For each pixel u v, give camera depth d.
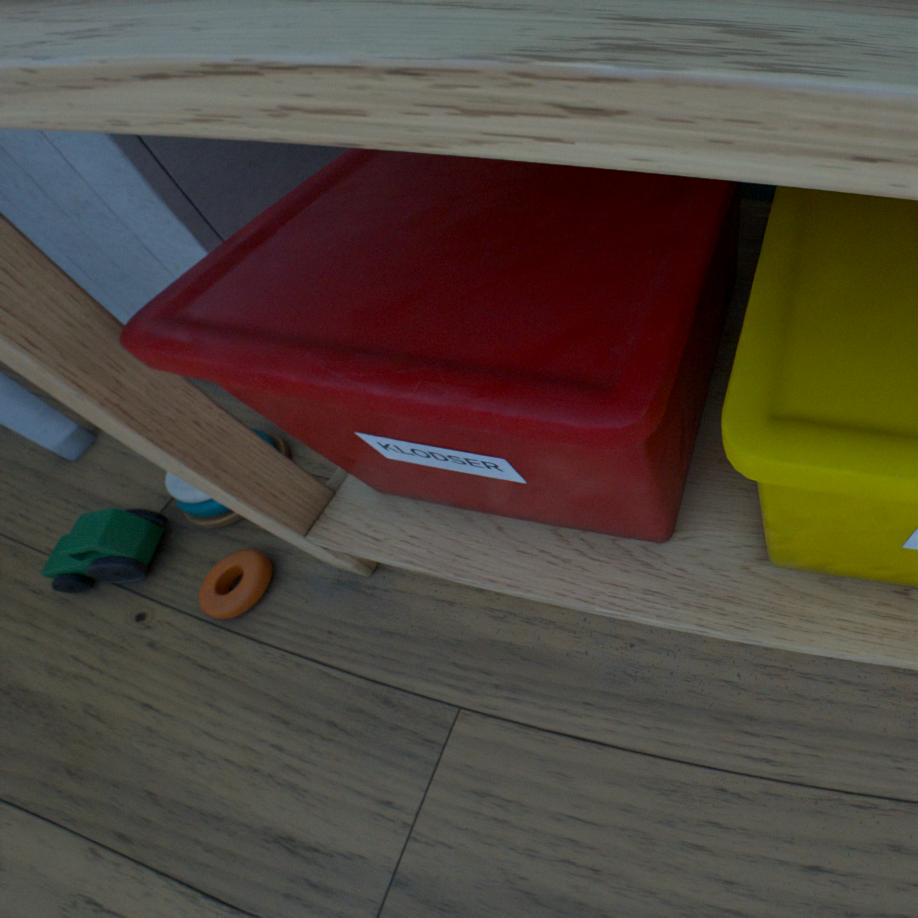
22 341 0.202
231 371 0.226
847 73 0.067
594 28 0.079
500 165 0.372
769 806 0.352
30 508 0.457
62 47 0.081
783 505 0.273
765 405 0.222
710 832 0.339
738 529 0.404
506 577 0.368
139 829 0.298
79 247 0.448
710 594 0.368
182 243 0.410
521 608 0.444
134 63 0.075
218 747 0.342
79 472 0.494
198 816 0.310
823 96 0.066
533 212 0.329
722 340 0.551
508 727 0.378
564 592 0.364
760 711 0.397
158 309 0.248
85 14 0.100
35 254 0.204
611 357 0.243
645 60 0.068
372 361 0.230
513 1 0.091
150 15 0.094
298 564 0.454
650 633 0.435
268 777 0.334
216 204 0.419
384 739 0.363
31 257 0.203
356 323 0.252
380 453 0.323
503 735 0.374
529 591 0.362
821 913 0.308
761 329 0.255
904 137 0.068
